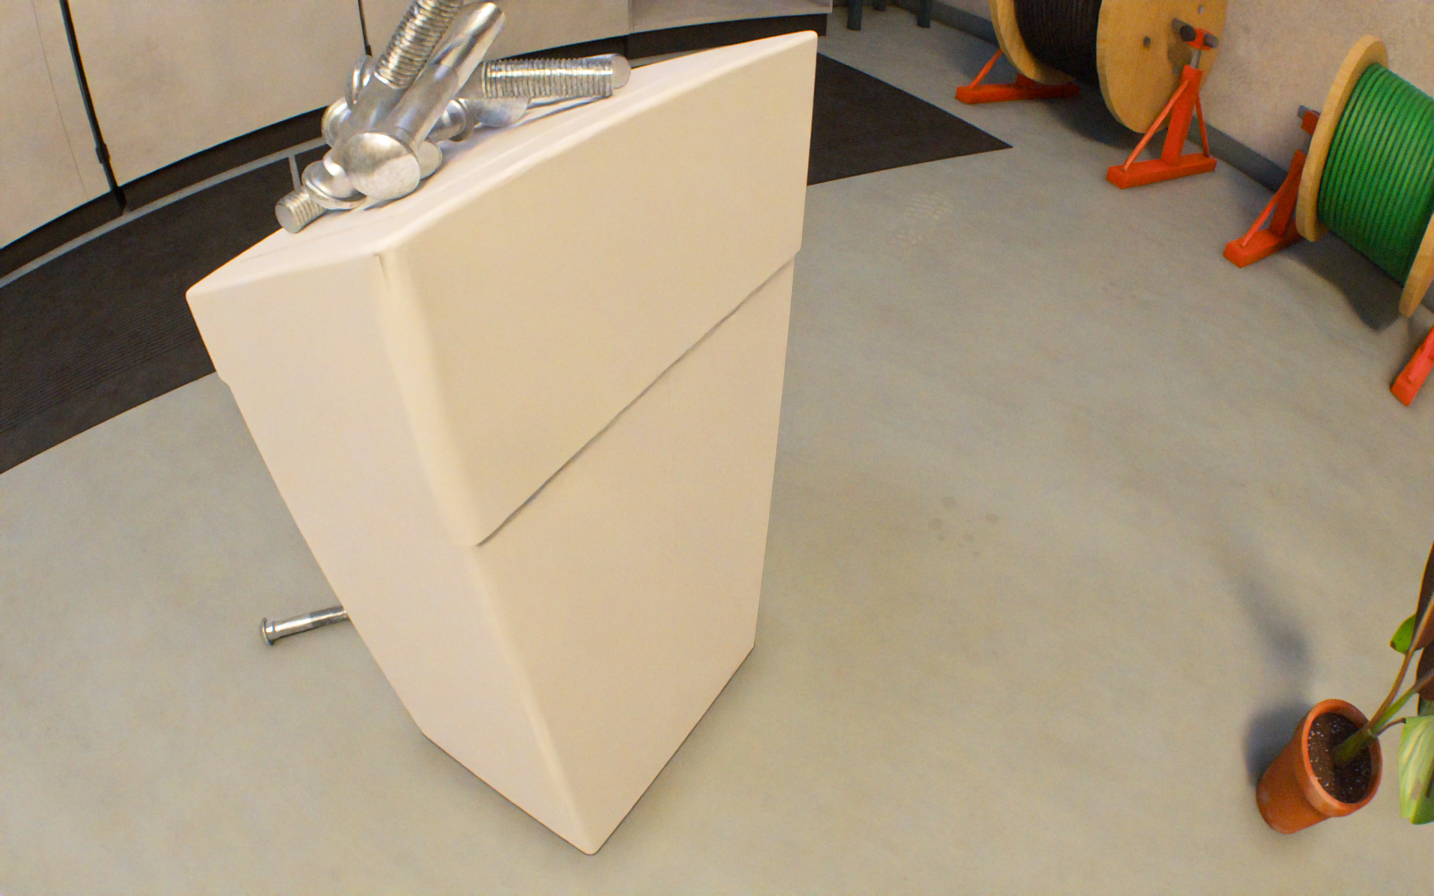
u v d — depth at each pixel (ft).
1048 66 6.515
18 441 3.486
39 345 4.197
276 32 5.331
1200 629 2.728
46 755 2.201
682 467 1.581
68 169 4.897
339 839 2.181
